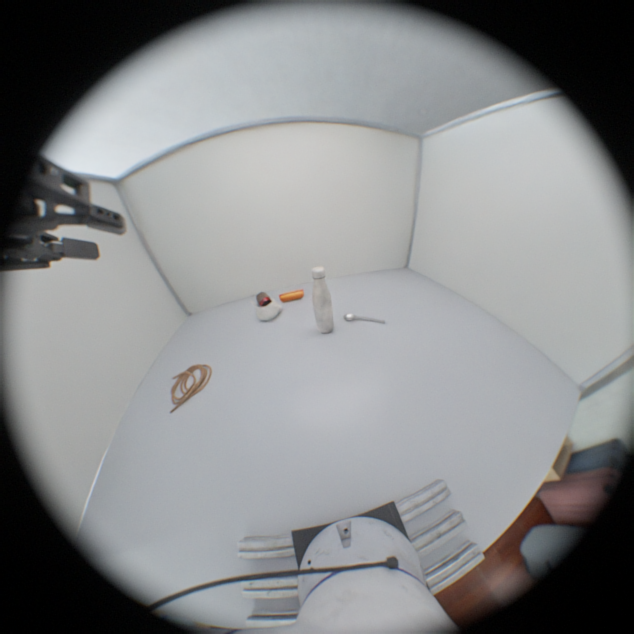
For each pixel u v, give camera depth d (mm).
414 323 571
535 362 303
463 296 696
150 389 404
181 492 176
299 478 231
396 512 146
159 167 330
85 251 54
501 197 321
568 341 214
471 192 432
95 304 268
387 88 476
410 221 872
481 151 285
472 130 256
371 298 759
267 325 666
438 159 486
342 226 820
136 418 301
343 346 519
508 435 195
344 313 675
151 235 508
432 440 251
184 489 183
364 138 494
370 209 779
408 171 638
